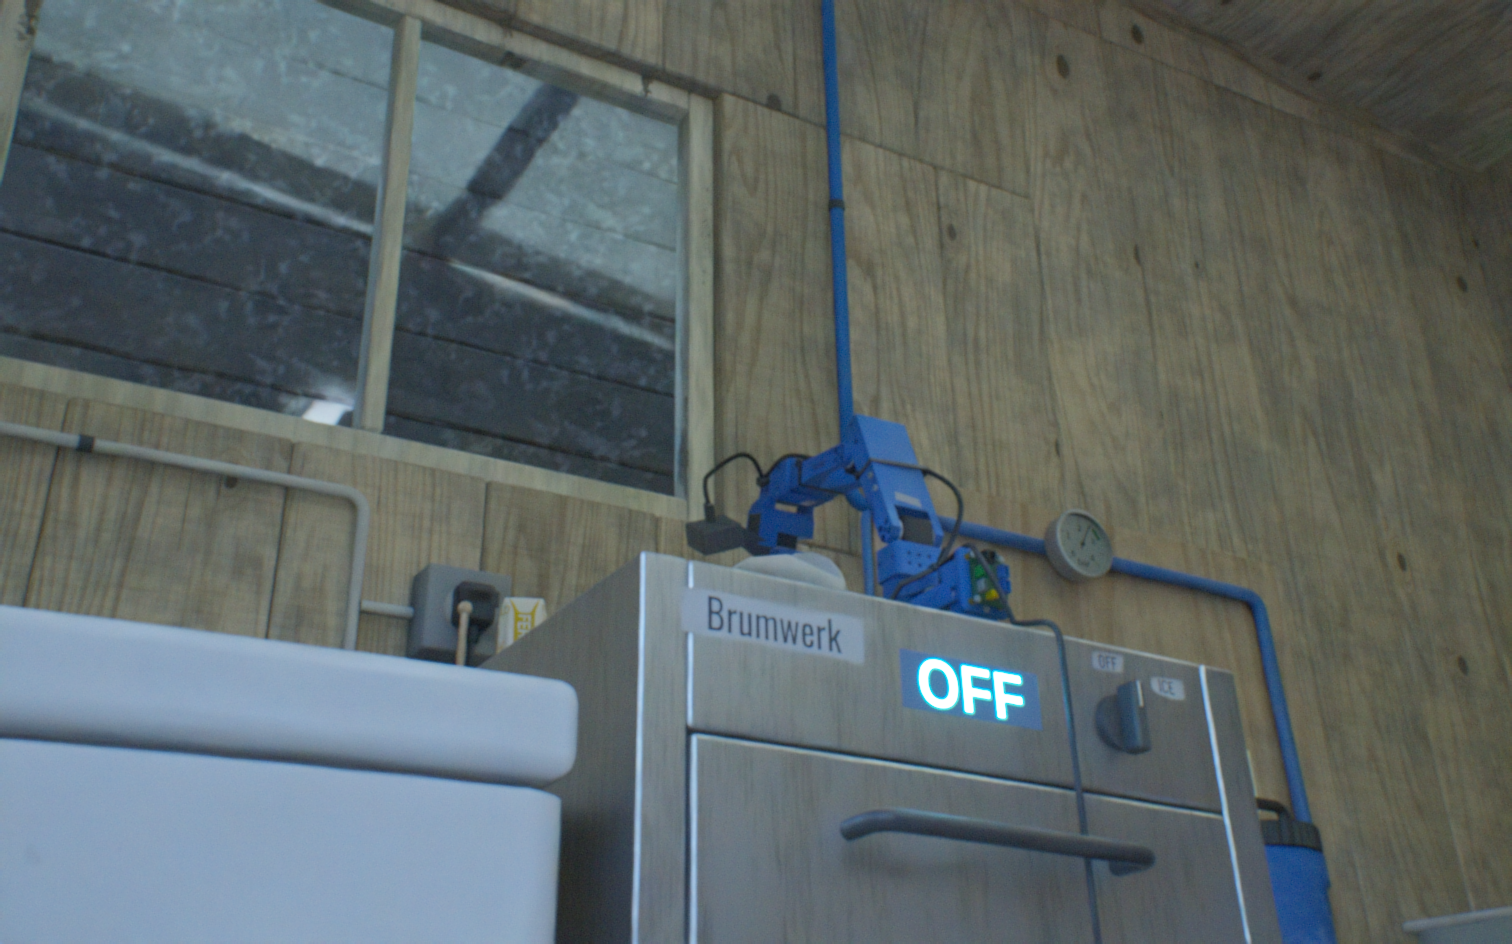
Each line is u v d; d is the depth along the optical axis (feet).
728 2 7.101
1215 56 8.926
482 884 2.879
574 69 6.563
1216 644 6.945
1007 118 7.785
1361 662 7.467
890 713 3.601
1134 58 8.528
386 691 2.915
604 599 3.540
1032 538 6.552
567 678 3.612
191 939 2.613
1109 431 7.245
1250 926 3.894
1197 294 7.984
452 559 5.319
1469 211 9.571
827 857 3.362
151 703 2.707
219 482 5.026
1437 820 7.282
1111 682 3.986
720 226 6.572
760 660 3.479
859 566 6.191
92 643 2.699
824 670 3.556
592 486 5.790
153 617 4.766
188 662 2.762
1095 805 3.791
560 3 6.580
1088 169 7.948
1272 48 9.224
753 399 6.256
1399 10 8.929
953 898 3.483
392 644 5.097
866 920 3.351
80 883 2.567
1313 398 8.112
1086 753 3.851
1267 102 9.003
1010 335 7.170
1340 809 7.001
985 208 7.434
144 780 2.669
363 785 2.841
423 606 5.062
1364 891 6.871
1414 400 8.539
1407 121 9.666
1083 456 7.091
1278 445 7.818
